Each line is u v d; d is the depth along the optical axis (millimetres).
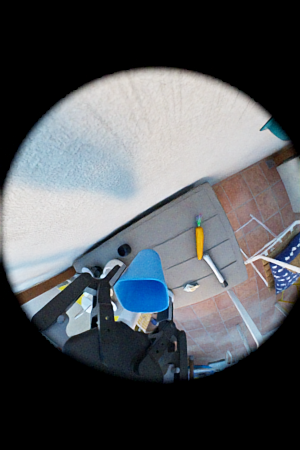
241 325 825
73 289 53
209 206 356
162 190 298
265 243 725
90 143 61
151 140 94
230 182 770
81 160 71
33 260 173
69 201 111
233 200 782
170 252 407
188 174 266
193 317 975
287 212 619
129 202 252
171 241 402
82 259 544
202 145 143
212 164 266
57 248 228
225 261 358
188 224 381
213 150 176
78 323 744
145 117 62
